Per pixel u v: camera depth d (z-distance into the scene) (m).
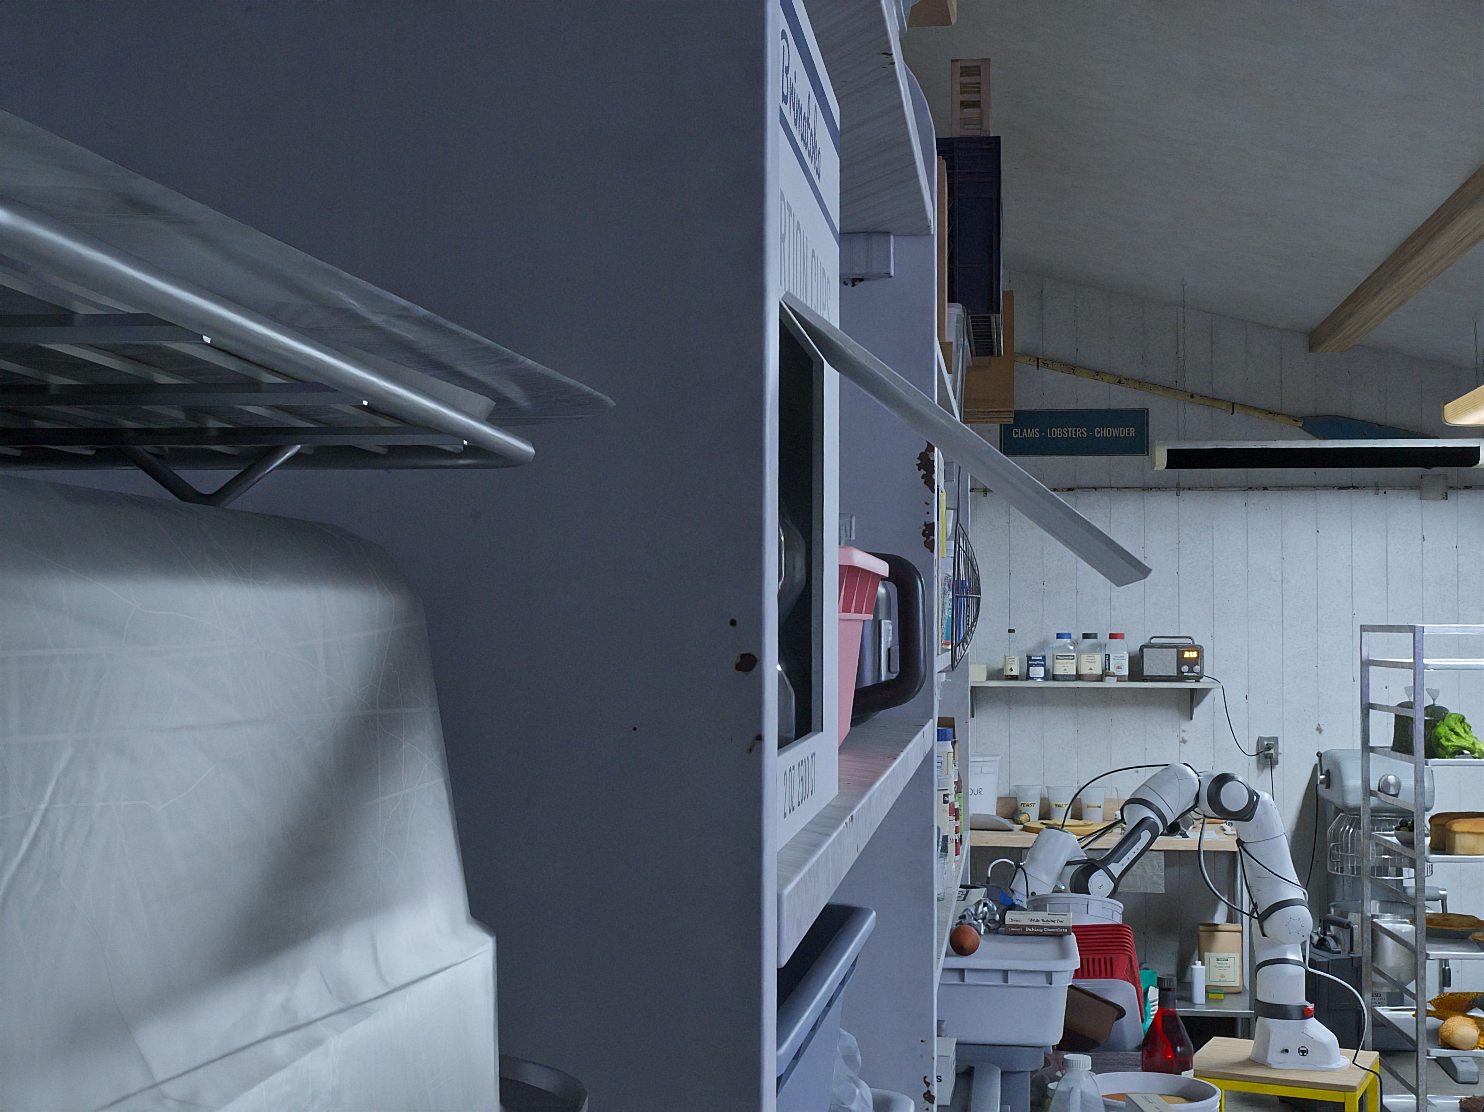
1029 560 8.140
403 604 0.303
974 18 4.842
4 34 0.507
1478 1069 7.147
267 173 0.496
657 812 0.477
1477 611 7.888
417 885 0.292
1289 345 8.025
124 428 0.295
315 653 0.263
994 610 8.153
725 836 0.474
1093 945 3.524
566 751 0.481
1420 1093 5.507
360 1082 0.252
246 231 0.179
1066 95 5.334
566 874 0.480
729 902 0.474
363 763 0.276
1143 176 6.032
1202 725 8.021
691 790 0.476
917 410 0.590
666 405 0.480
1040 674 7.962
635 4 0.485
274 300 0.216
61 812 0.186
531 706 0.482
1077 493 8.123
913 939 1.369
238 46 0.498
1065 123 5.629
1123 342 8.118
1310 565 7.984
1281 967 4.514
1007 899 4.444
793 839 0.608
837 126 0.771
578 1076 0.477
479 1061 0.309
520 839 0.481
